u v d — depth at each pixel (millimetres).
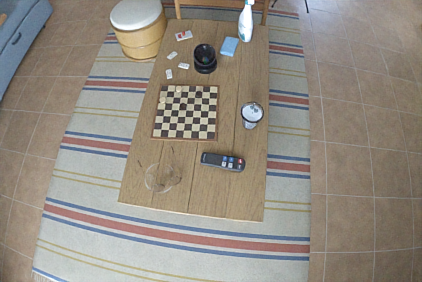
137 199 860
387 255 1126
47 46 1803
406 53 1756
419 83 1620
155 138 949
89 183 1321
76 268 1123
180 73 1083
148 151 935
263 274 1126
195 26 1209
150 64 1658
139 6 1414
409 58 1731
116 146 1412
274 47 1714
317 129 1450
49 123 1488
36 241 1173
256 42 1159
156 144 946
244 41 1151
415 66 1696
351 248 1161
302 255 1158
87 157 1385
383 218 1216
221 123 980
